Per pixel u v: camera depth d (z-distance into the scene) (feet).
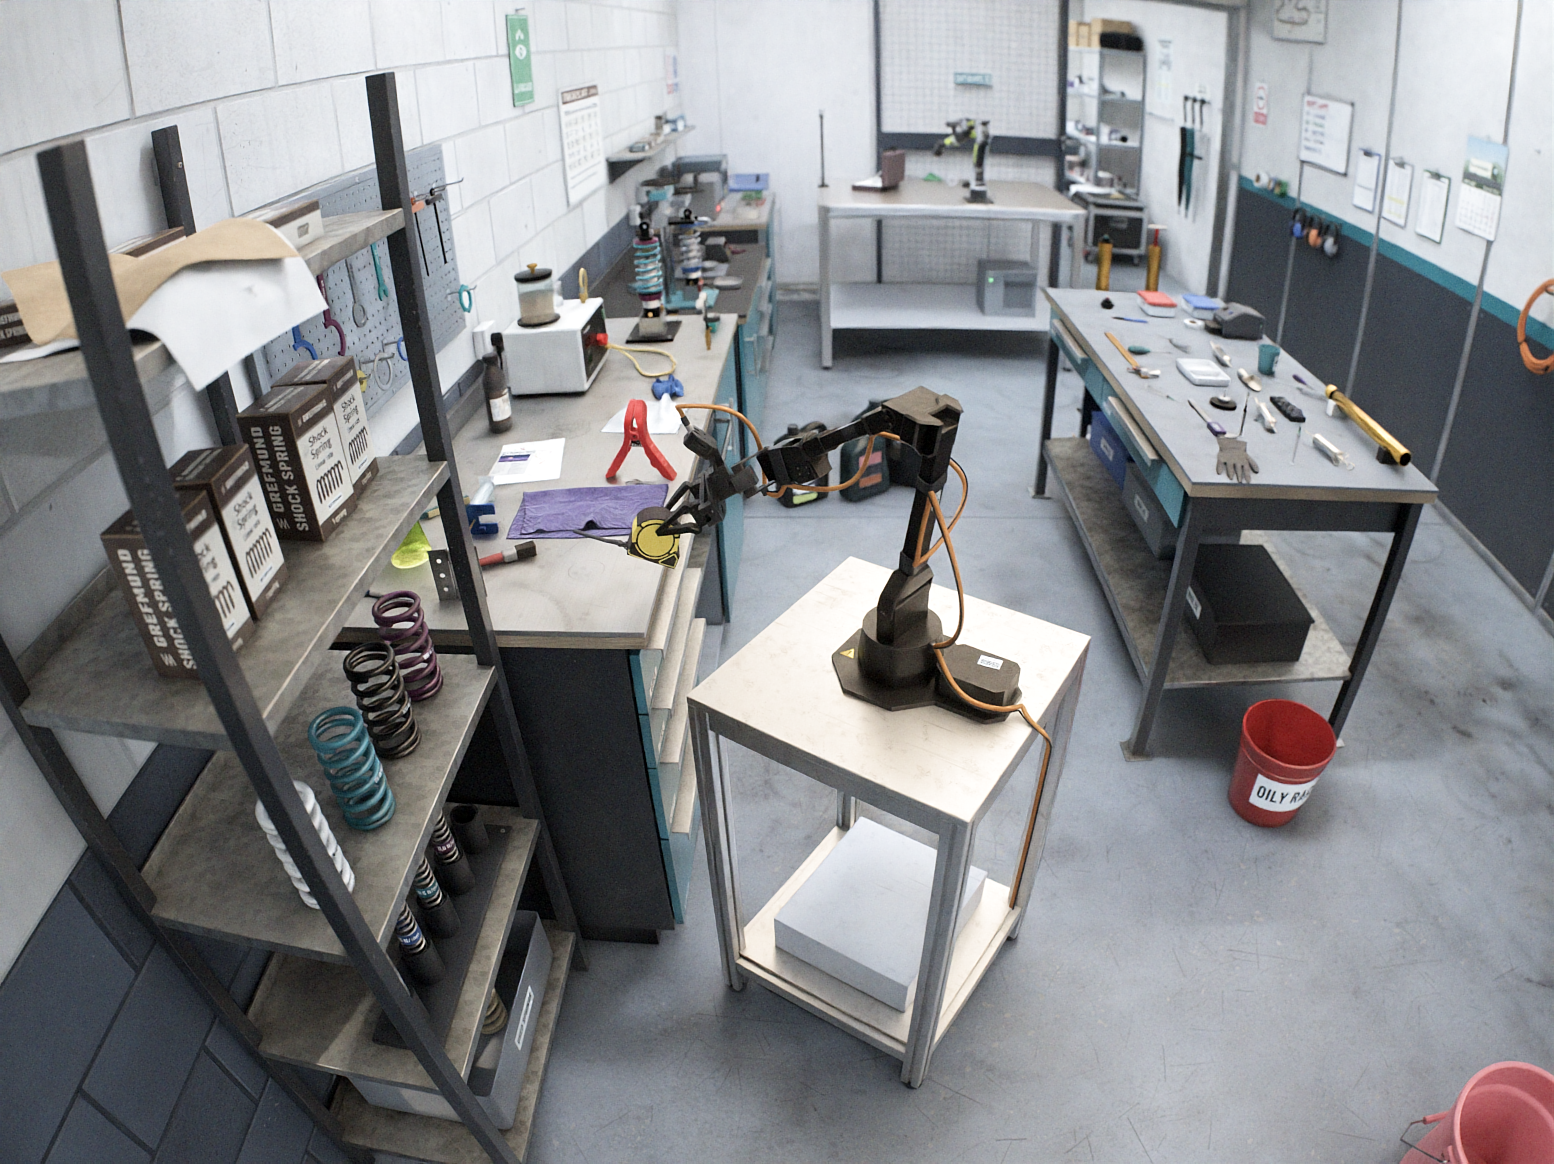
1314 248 14.670
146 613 2.558
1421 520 11.218
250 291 2.396
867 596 5.301
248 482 2.929
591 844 5.757
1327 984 5.538
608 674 4.962
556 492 6.068
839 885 5.888
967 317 16.314
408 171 5.875
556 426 7.122
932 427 3.848
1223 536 8.909
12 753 2.608
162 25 3.113
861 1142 5.019
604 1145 5.028
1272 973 5.719
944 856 4.018
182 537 2.153
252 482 2.958
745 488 4.701
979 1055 5.505
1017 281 15.940
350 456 3.683
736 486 4.701
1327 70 12.971
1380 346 12.771
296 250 2.868
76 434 3.006
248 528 2.928
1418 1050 4.882
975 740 4.249
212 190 3.768
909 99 17.575
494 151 7.693
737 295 11.267
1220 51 17.327
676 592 5.446
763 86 17.613
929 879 5.885
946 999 5.414
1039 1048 5.499
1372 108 11.806
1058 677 4.603
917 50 16.977
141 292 2.105
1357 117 12.332
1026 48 16.730
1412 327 11.738
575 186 10.299
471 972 4.349
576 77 10.131
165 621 2.565
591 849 5.785
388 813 3.725
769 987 5.702
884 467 12.049
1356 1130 4.499
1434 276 10.943
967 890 5.781
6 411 1.899
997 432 13.796
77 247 1.651
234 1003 3.695
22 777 2.650
